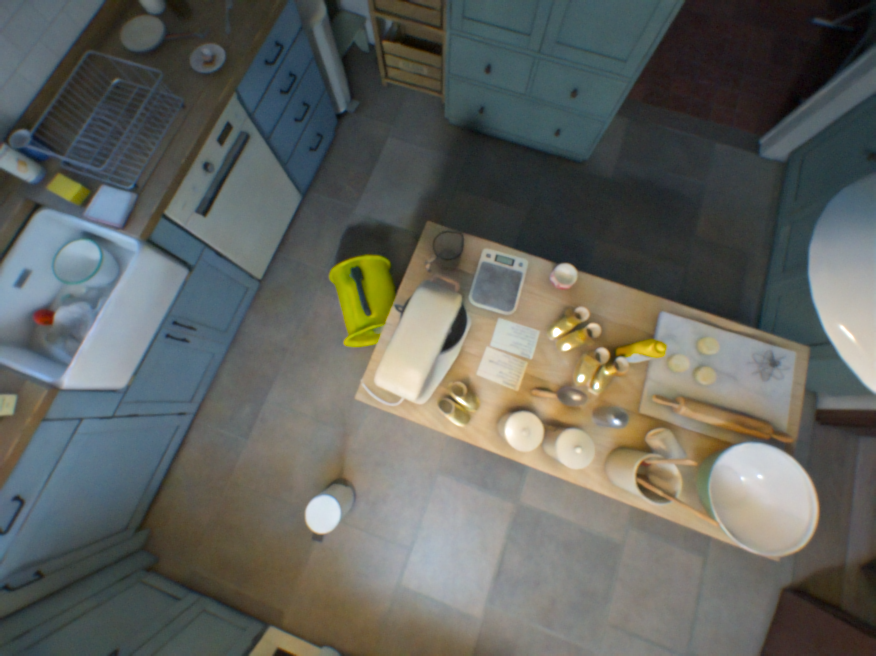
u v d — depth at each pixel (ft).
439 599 5.825
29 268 4.315
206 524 6.121
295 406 6.538
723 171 7.479
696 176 7.460
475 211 7.353
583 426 3.638
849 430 6.171
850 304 0.978
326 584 5.894
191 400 5.981
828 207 1.096
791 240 6.476
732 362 3.690
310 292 7.017
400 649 5.680
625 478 3.151
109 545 5.318
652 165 7.531
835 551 5.893
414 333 2.703
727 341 3.739
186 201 4.579
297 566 5.959
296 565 5.962
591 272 7.028
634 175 7.486
